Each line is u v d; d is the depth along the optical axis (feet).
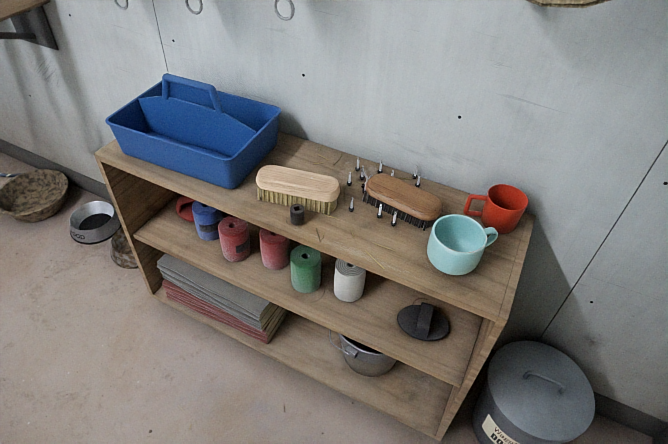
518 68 2.861
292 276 4.008
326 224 3.317
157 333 5.076
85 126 5.638
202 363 4.840
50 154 6.554
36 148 6.648
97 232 5.928
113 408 4.461
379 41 3.181
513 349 4.053
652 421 4.251
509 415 3.639
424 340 3.735
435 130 3.418
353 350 4.085
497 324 2.842
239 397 4.590
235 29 3.679
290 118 4.006
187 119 3.757
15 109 6.215
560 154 3.082
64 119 5.769
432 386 4.503
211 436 4.310
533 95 2.922
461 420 4.490
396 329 3.849
